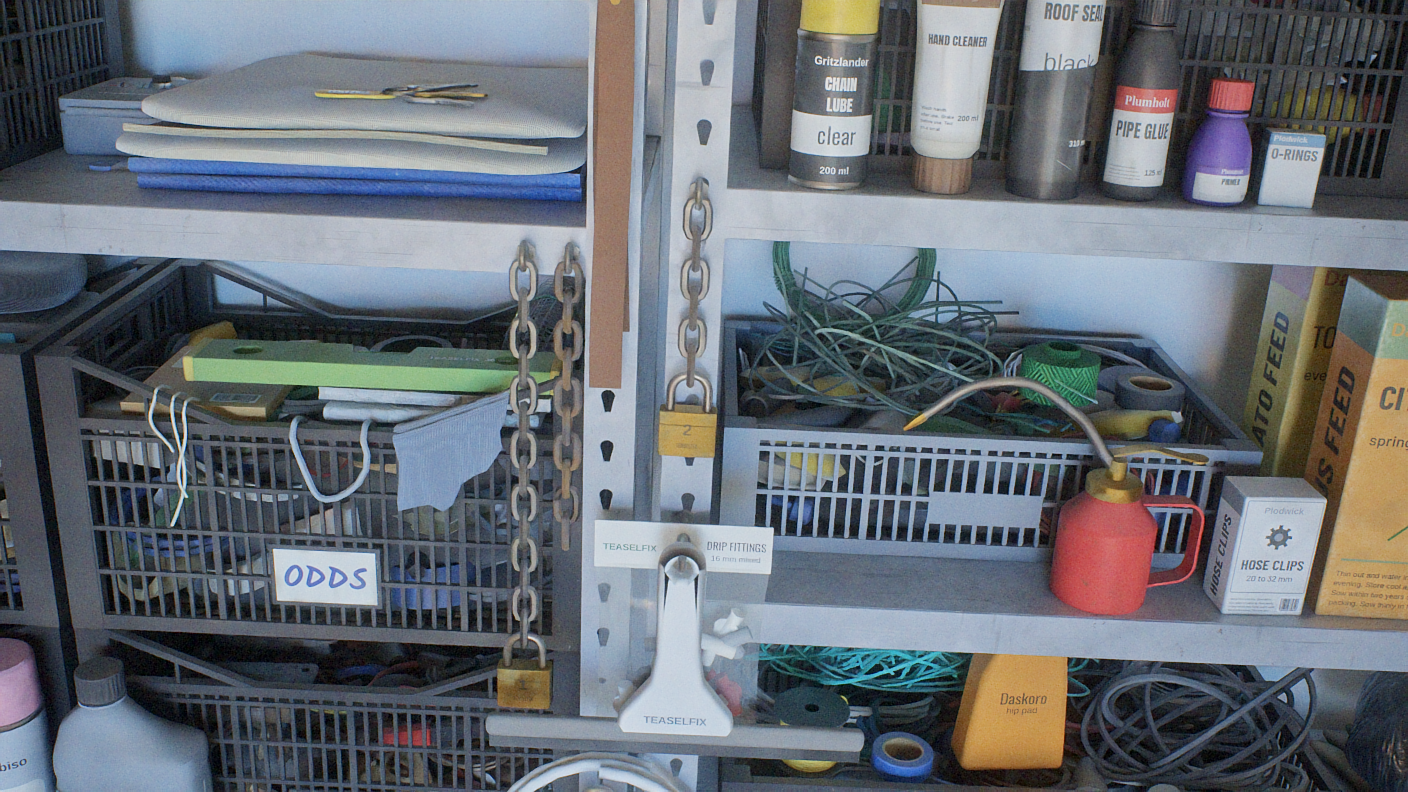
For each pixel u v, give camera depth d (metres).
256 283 1.281
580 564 1.063
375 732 1.193
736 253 1.297
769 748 0.944
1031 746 1.204
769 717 1.287
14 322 1.121
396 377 1.051
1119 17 0.936
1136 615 0.990
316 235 0.888
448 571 1.069
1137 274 1.299
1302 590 0.992
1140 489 0.977
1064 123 0.866
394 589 1.113
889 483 1.078
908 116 0.983
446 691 1.116
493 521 1.053
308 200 0.923
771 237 0.885
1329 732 1.425
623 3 0.807
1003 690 1.179
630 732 0.935
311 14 1.223
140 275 1.219
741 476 1.040
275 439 1.098
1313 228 0.877
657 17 1.198
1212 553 1.015
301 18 1.224
